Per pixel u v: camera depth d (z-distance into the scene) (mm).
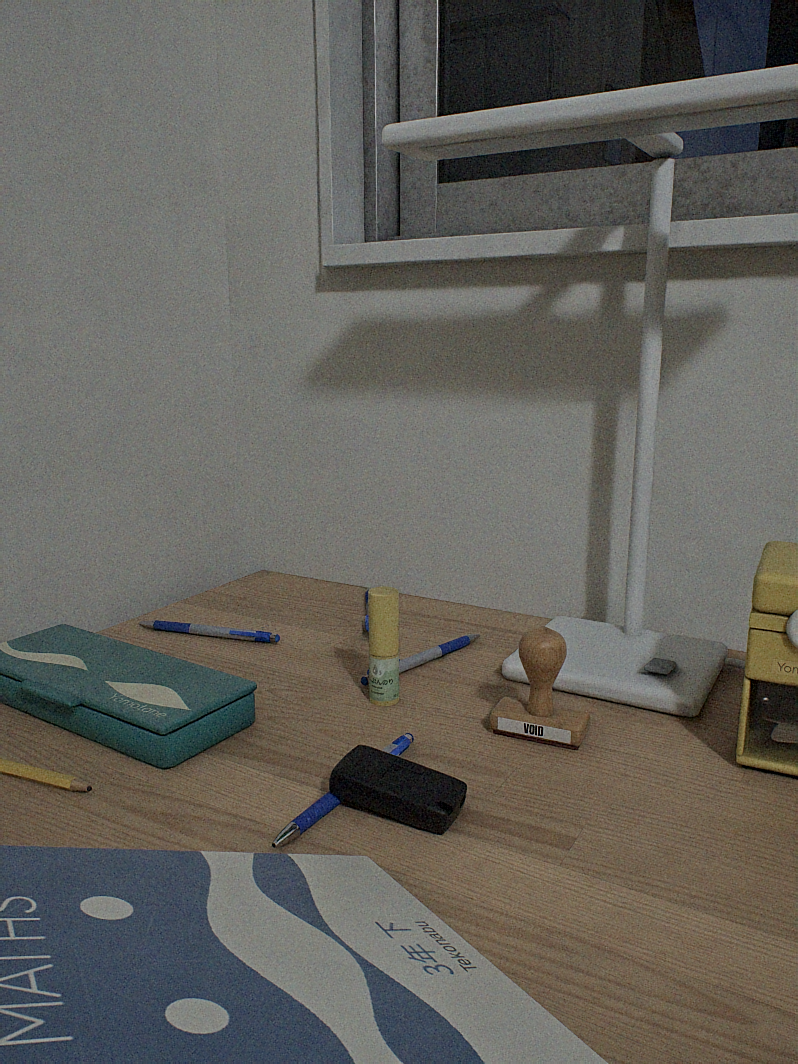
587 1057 276
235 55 851
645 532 680
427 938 340
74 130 727
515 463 789
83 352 761
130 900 314
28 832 458
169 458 869
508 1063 261
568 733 543
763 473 682
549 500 780
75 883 317
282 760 535
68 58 714
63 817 473
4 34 662
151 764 527
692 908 395
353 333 849
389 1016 273
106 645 647
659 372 653
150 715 528
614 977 353
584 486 760
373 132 849
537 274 742
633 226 666
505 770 521
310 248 854
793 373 656
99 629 814
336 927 331
